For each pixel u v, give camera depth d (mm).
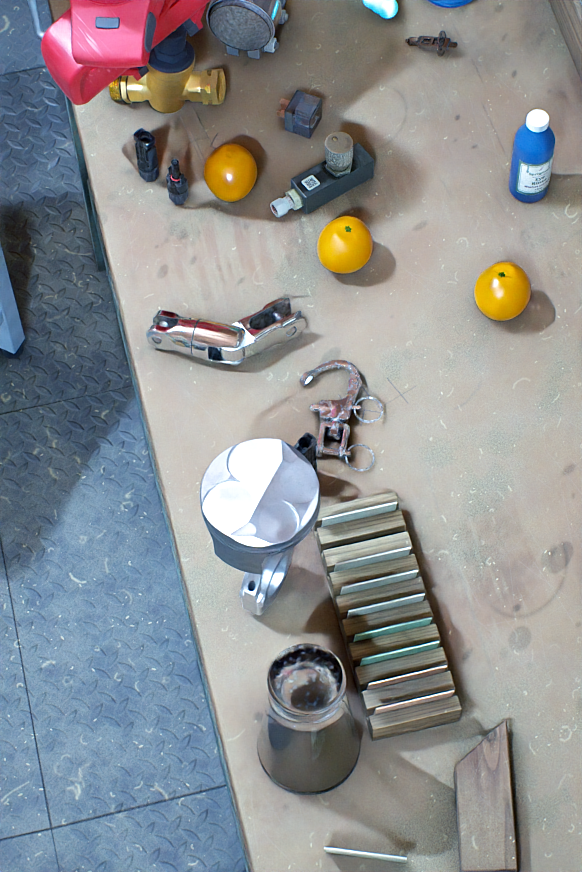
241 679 1540
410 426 1648
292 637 1556
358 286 1721
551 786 1486
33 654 2517
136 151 1759
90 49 1601
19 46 3030
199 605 1573
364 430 1648
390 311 1707
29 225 2858
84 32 1601
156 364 1689
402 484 1621
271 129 1812
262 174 1787
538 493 1612
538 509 1604
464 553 1587
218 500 1426
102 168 1797
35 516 2617
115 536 2597
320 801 1487
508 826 1452
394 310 1707
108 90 1843
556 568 1577
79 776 2432
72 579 2568
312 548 1595
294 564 1588
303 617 1564
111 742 2453
